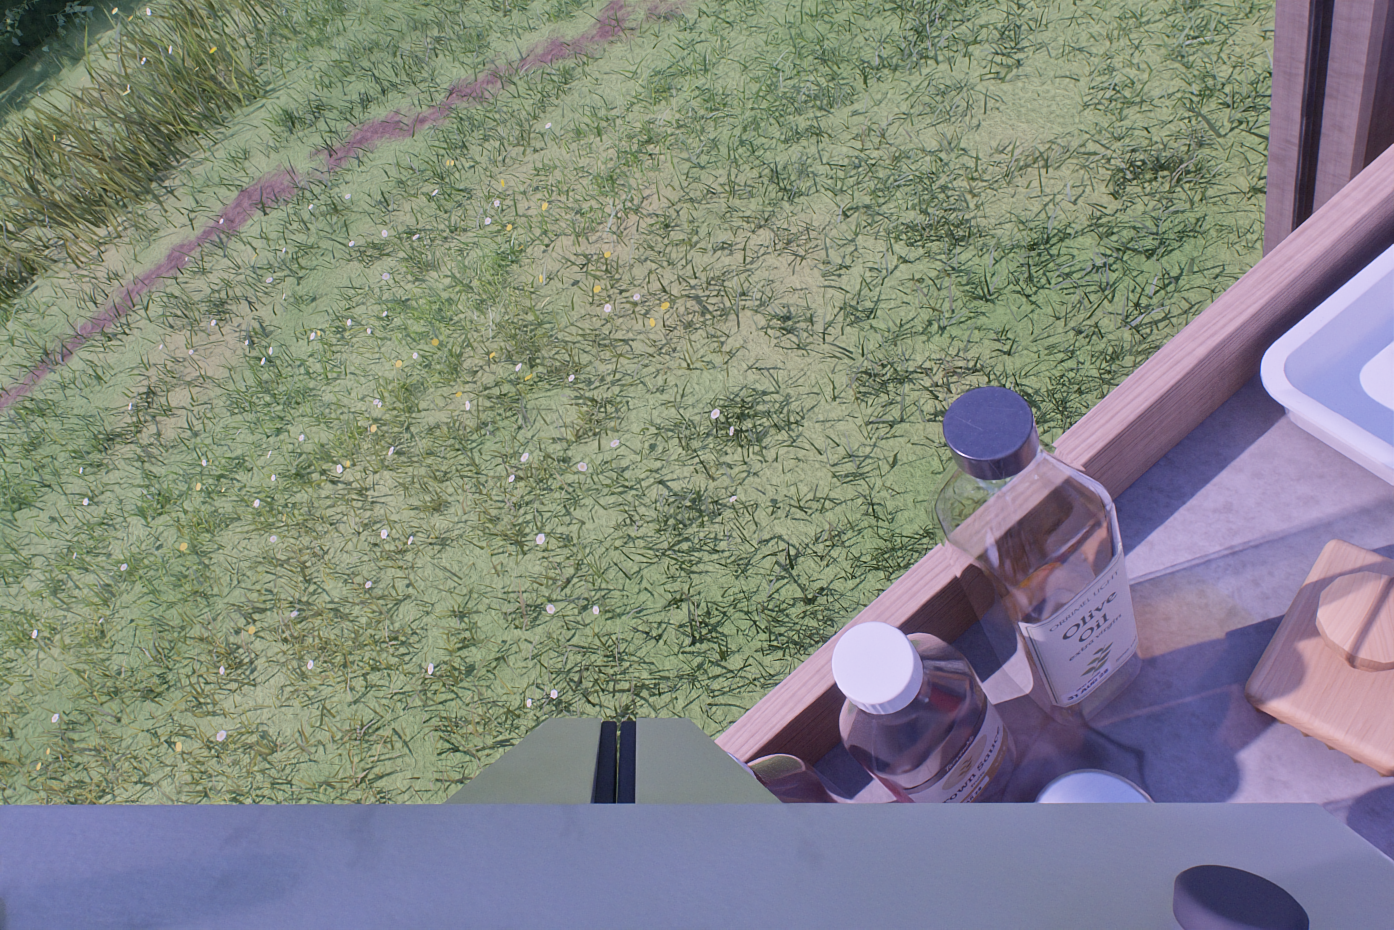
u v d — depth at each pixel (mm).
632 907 51
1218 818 60
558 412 2589
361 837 57
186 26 5518
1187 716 511
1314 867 55
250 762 2395
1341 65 609
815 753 576
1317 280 561
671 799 95
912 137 2588
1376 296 554
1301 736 484
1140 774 506
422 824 59
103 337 4063
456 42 4155
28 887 52
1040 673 467
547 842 57
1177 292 1999
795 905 51
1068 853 56
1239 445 575
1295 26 617
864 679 405
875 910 51
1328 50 609
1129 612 464
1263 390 586
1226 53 2247
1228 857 56
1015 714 550
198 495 3151
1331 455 549
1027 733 541
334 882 53
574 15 3827
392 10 4629
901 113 2661
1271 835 58
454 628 2342
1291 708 463
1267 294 545
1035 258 2181
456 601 2403
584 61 3525
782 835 58
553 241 3064
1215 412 592
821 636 1910
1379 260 552
